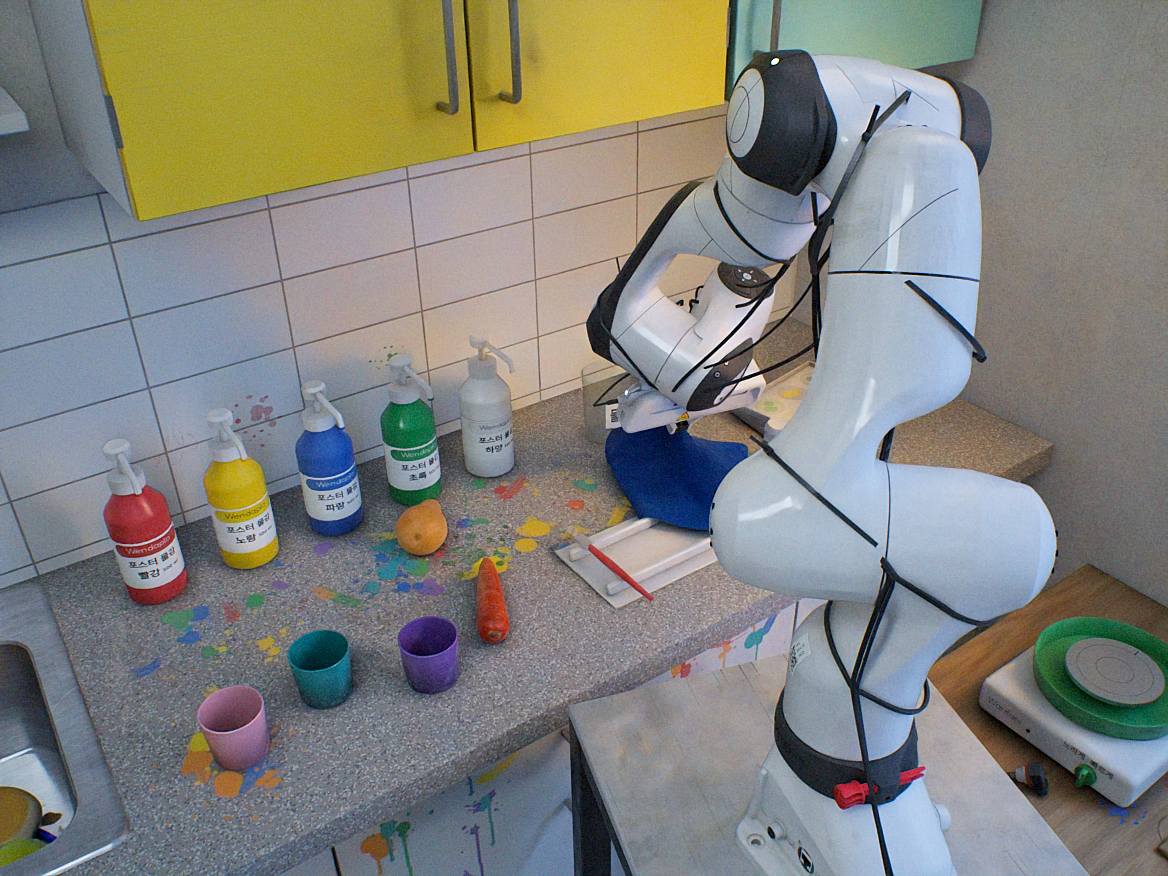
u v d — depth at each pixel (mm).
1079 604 1514
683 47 1157
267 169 944
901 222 697
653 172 1638
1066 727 1231
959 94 789
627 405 1293
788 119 744
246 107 908
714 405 1152
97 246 1197
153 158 881
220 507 1280
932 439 1585
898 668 766
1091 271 1448
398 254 1436
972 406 1672
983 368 1662
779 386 1682
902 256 697
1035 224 1500
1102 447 1522
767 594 1276
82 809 1003
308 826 987
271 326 1372
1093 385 1503
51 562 1332
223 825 989
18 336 1188
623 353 1138
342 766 1051
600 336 1144
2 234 1131
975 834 923
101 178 990
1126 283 1409
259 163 937
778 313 1965
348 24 928
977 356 756
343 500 1368
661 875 895
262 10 880
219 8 859
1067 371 1533
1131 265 1395
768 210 918
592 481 1500
